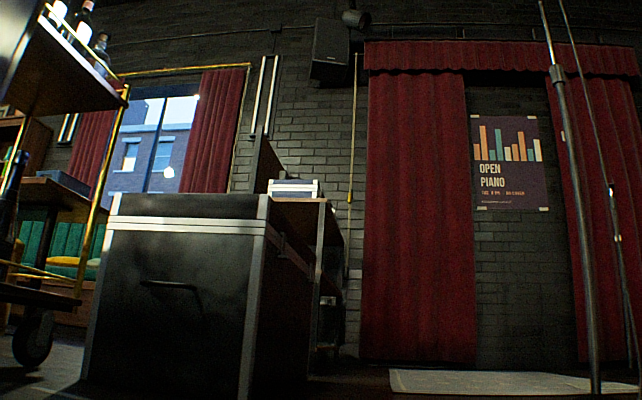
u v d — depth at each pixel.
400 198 2.952
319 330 2.873
